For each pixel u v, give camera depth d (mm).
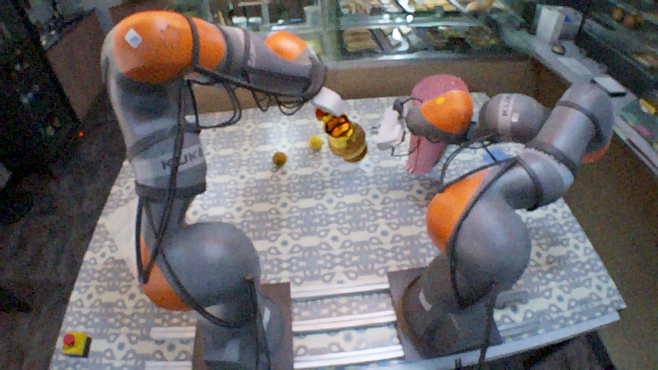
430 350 854
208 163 1477
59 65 2704
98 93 3523
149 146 538
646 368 1183
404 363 870
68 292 1817
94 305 996
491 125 865
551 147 661
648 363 1181
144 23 470
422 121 1010
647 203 1221
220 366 755
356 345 911
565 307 932
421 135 1051
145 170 545
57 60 2670
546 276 1017
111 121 3140
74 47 2941
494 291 599
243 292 651
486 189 651
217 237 621
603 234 1527
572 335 883
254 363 808
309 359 860
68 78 2854
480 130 903
